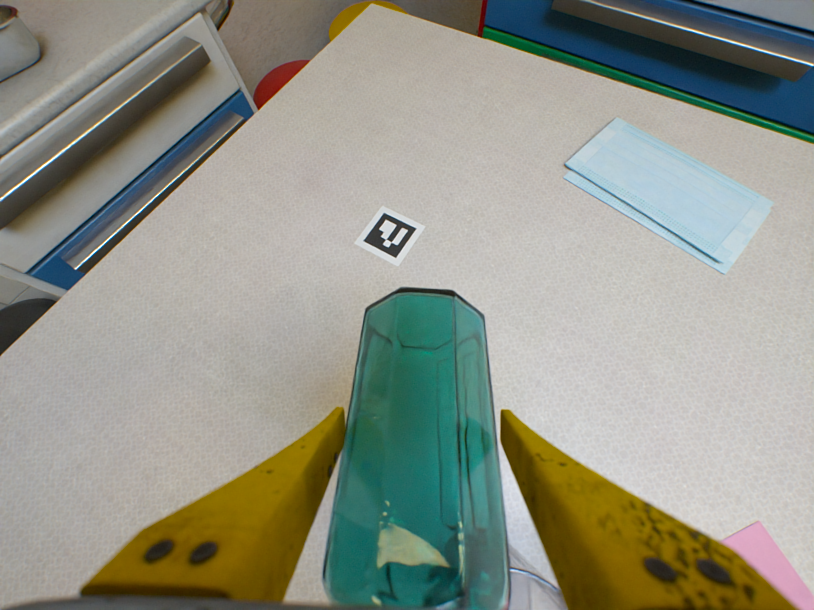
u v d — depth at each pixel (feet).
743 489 0.797
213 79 1.691
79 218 1.521
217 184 1.256
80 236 1.561
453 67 1.418
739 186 1.083
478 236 1.102
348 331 1.007
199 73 1.624
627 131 1.203
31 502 0.884
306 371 0.969
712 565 0.182
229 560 0.193
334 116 1.352
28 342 1.059
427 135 1.283
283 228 1.162
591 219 1.100
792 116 1.647
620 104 1.281
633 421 0.867
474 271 1.055
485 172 1.199
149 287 1.107
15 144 1.235
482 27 2.198
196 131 1.757
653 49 1.749
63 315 1.088
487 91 1.352
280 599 0.235
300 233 1.150
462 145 1.253
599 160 1.159
